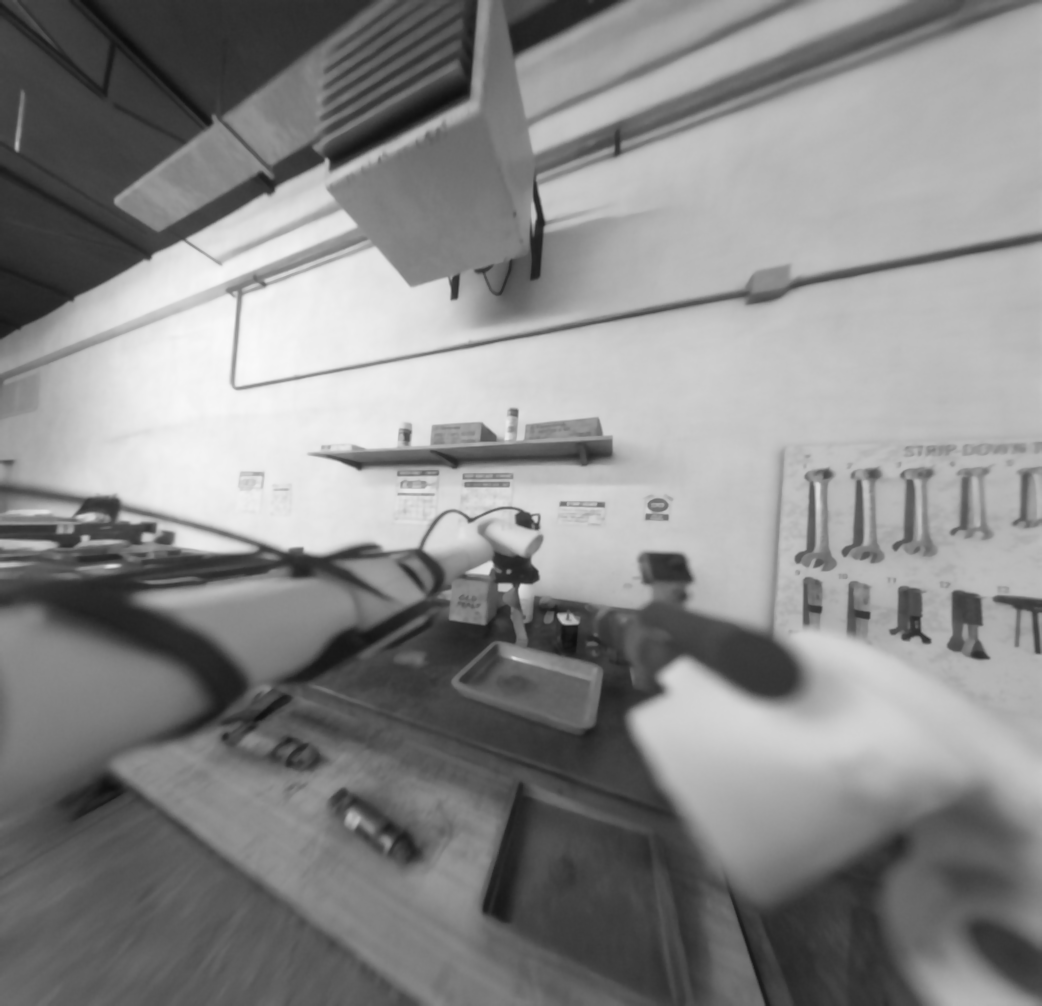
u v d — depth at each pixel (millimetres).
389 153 735
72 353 3000
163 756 864
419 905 559
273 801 746
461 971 481
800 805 82
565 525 1160
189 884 664
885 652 106
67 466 2920
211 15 1157
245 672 128
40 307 2980
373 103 702
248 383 1930
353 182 801
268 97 1146
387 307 1535
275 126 1232
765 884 77
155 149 1607
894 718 89
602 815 739
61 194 1881
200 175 1427
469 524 437
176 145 1589
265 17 1154
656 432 1060
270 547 193
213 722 122
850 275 890
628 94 1072
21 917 601
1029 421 754
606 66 1105
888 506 814
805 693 102
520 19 1148
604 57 1109
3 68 1322
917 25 828
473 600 813
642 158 1118
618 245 1135
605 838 690
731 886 620
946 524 774
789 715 98
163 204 1574
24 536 1645
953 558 767
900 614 797
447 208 858
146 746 897
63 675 81
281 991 523
